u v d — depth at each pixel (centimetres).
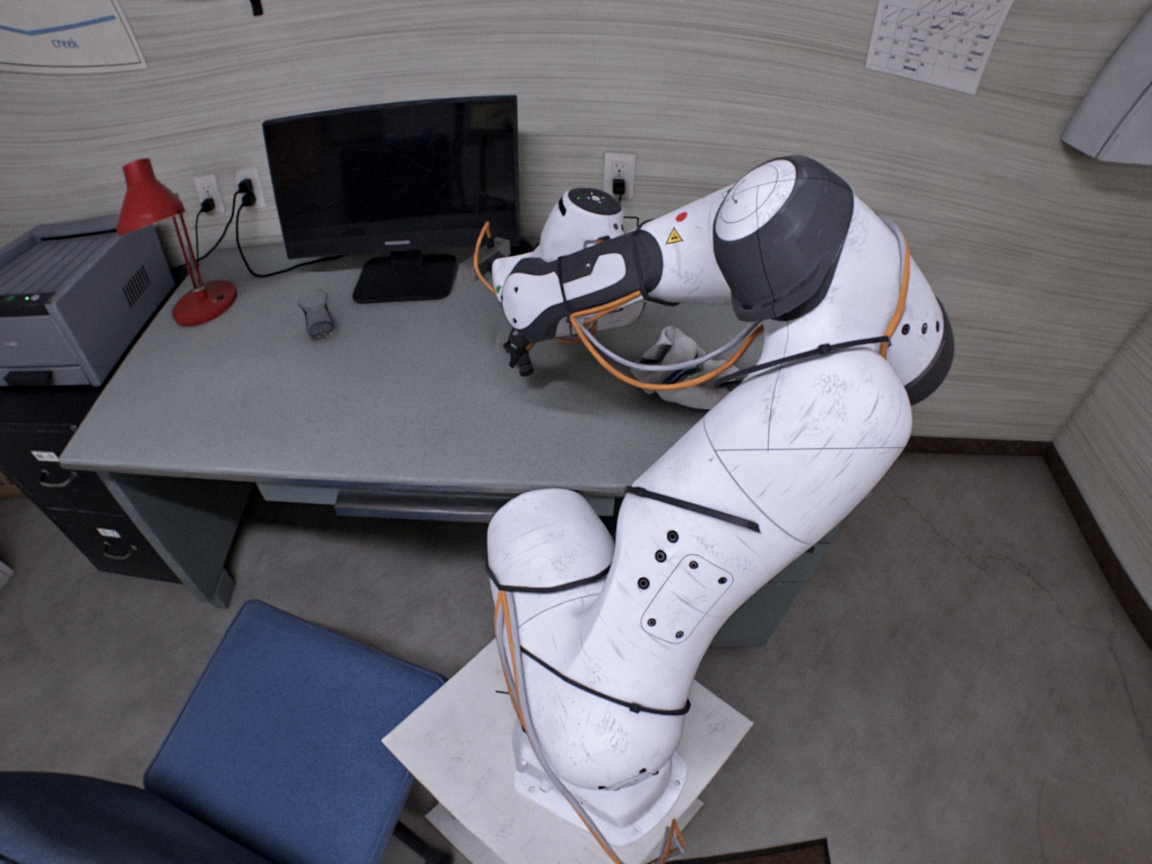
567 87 118.7
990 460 200.0
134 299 123.7
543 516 48.4
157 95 111.8
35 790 55.2
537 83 118.0
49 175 124.0
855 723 137.4
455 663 148.8
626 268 55.8
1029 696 137.8
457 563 169.1
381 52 111.0
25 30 101.2
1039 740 129.1
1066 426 187.8
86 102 111.4
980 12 96.7
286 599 158.0
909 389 40.1
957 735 132.4
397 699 97.7
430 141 109.1
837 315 34.3
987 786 122.2
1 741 121.7
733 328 122.6
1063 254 137.8
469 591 163.2
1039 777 122.6
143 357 114.3
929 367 39.0
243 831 78.4
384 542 172.8
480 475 95.0
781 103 118.6
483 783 67.3
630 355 115.5
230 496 158.8
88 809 57.8
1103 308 149.6
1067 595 159.5
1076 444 182.0
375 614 157.0
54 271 111.0
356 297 125.5
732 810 123.9
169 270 137.4
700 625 38.2
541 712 40.0
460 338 117.9
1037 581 163.8
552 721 39.1
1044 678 141.0
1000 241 137.9
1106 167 118.1
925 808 120.1
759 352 117.6
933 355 38.9
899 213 136.0
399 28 107.2
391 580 164.4
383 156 110.2
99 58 104.6
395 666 102.0
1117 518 160.5
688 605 37.3
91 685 132.8
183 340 118.0
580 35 109.7
